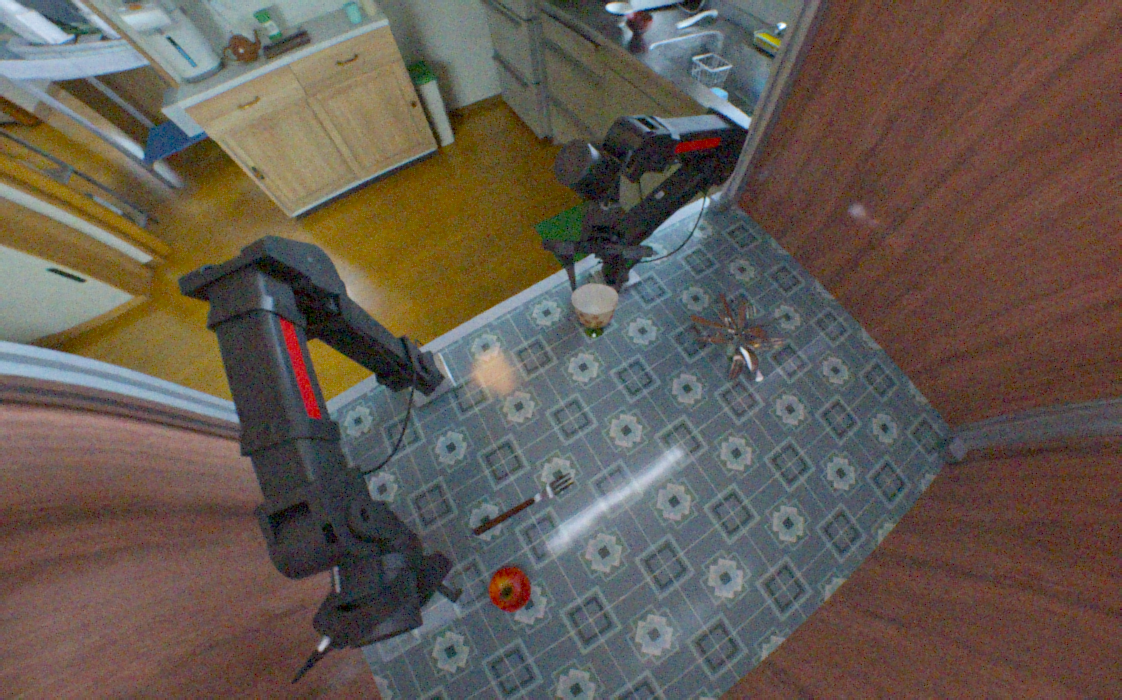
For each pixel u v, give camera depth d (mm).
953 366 551
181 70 1217
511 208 1961
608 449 615
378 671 474
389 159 2002
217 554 361
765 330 703
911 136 445
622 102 1347
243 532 413
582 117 1689
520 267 1785
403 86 1708
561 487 590
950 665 282
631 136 436
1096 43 289
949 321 526
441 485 594
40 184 1427
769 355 680
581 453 613
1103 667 232
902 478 571
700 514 565
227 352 229
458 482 596
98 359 1641
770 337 672
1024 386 455
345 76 1501
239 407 226
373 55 1494
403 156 2036
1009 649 264
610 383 665
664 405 645
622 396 654
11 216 1375
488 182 2061
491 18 1817
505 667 479
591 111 1586
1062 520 326
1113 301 344
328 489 230
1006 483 421
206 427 430
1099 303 352
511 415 644
